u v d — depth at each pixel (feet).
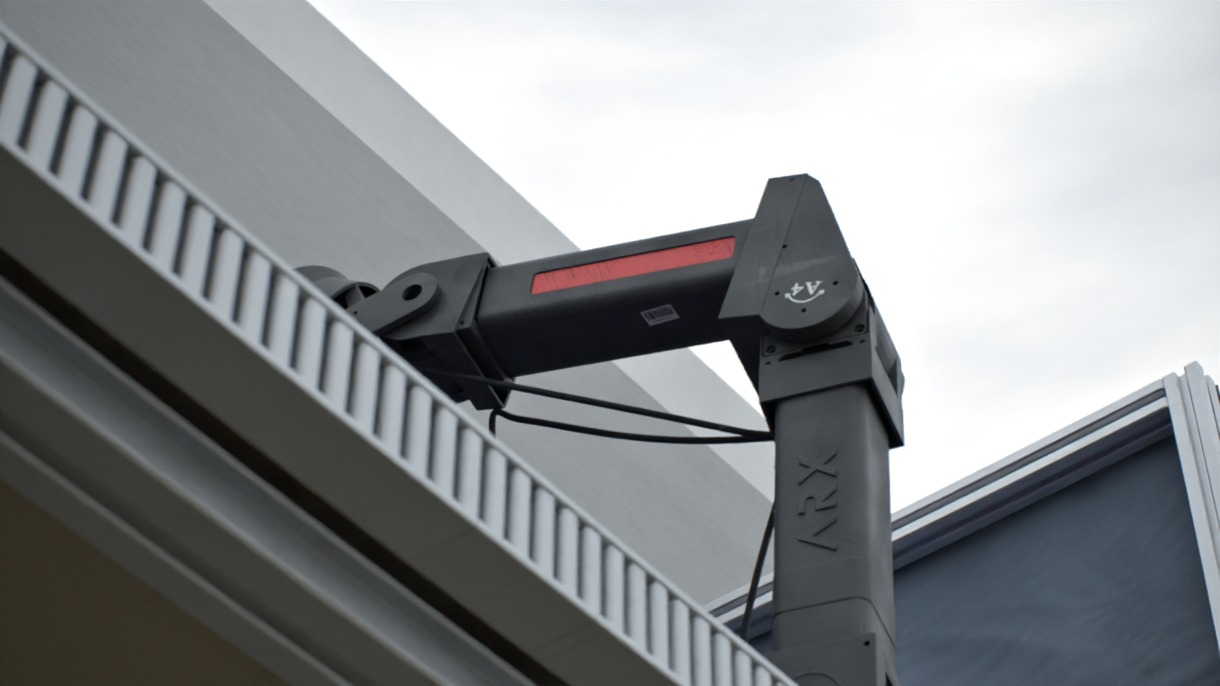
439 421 2.573
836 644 3.652
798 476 3.941
